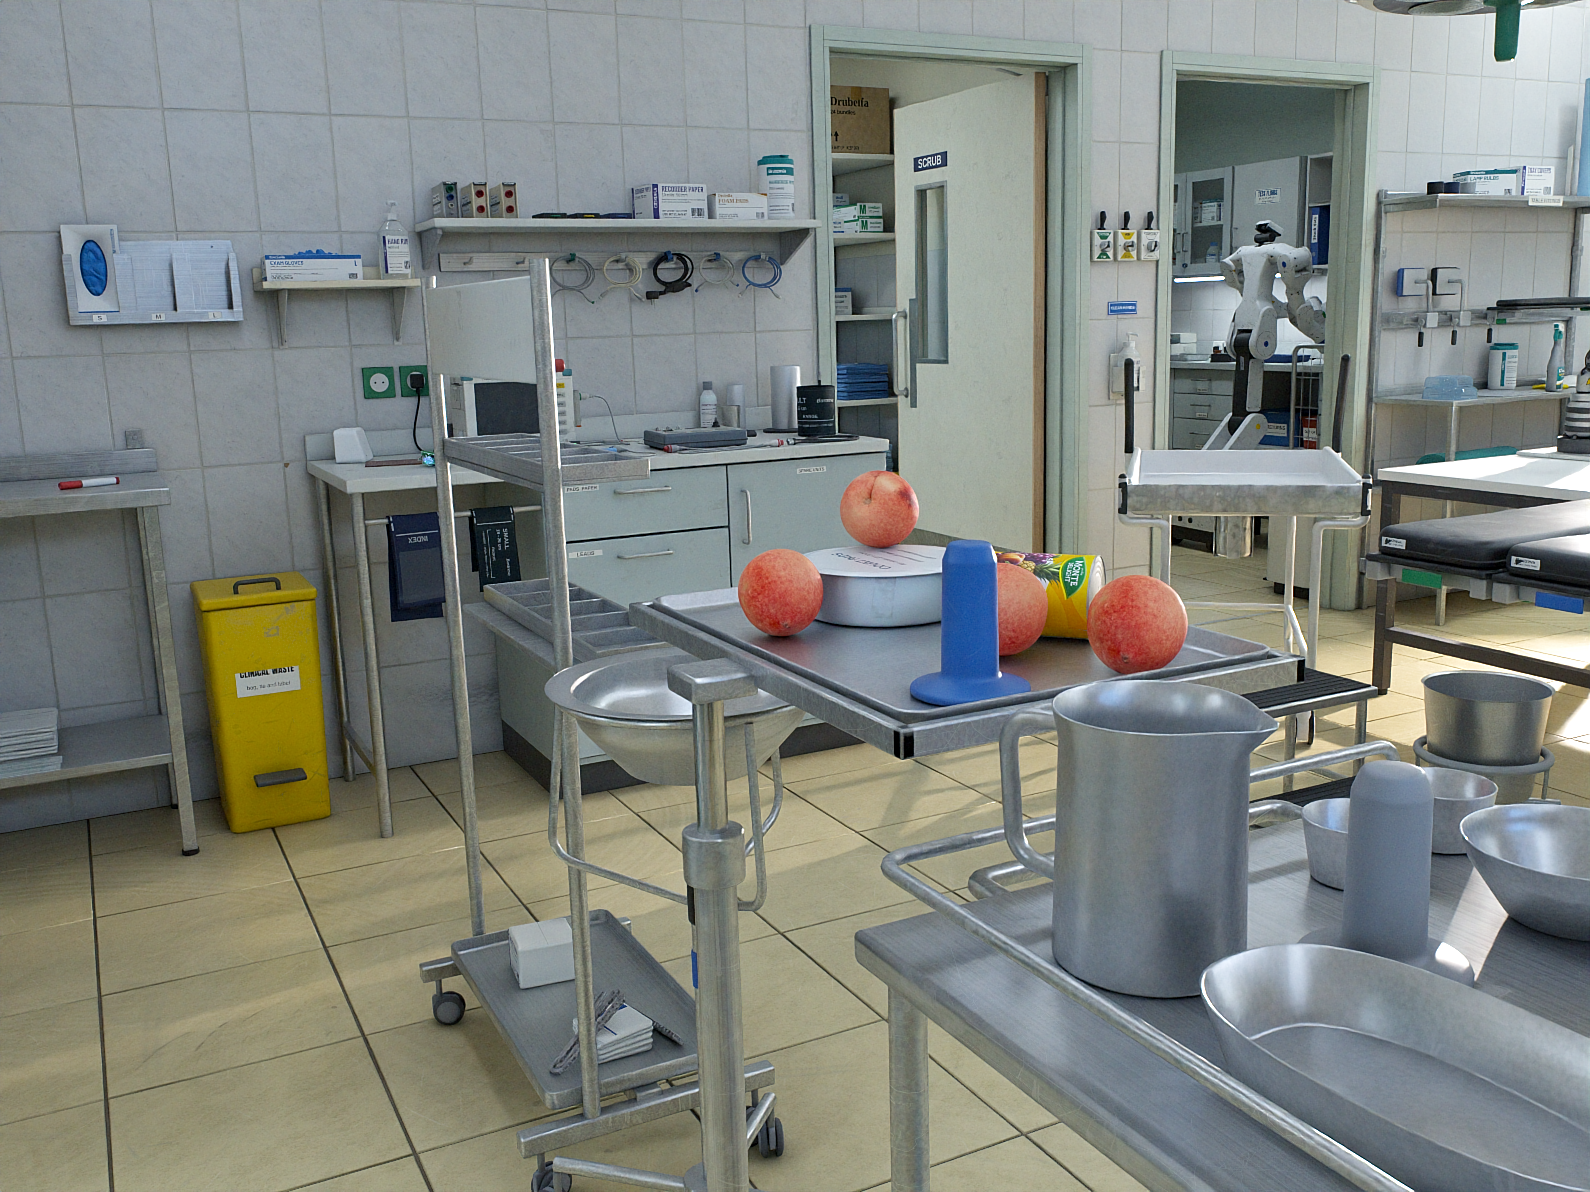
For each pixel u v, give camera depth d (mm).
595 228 3921
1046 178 5220
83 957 2902
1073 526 5057
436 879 3255
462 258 3925
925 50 4480
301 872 3321
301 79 3678
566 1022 2298
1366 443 5670
